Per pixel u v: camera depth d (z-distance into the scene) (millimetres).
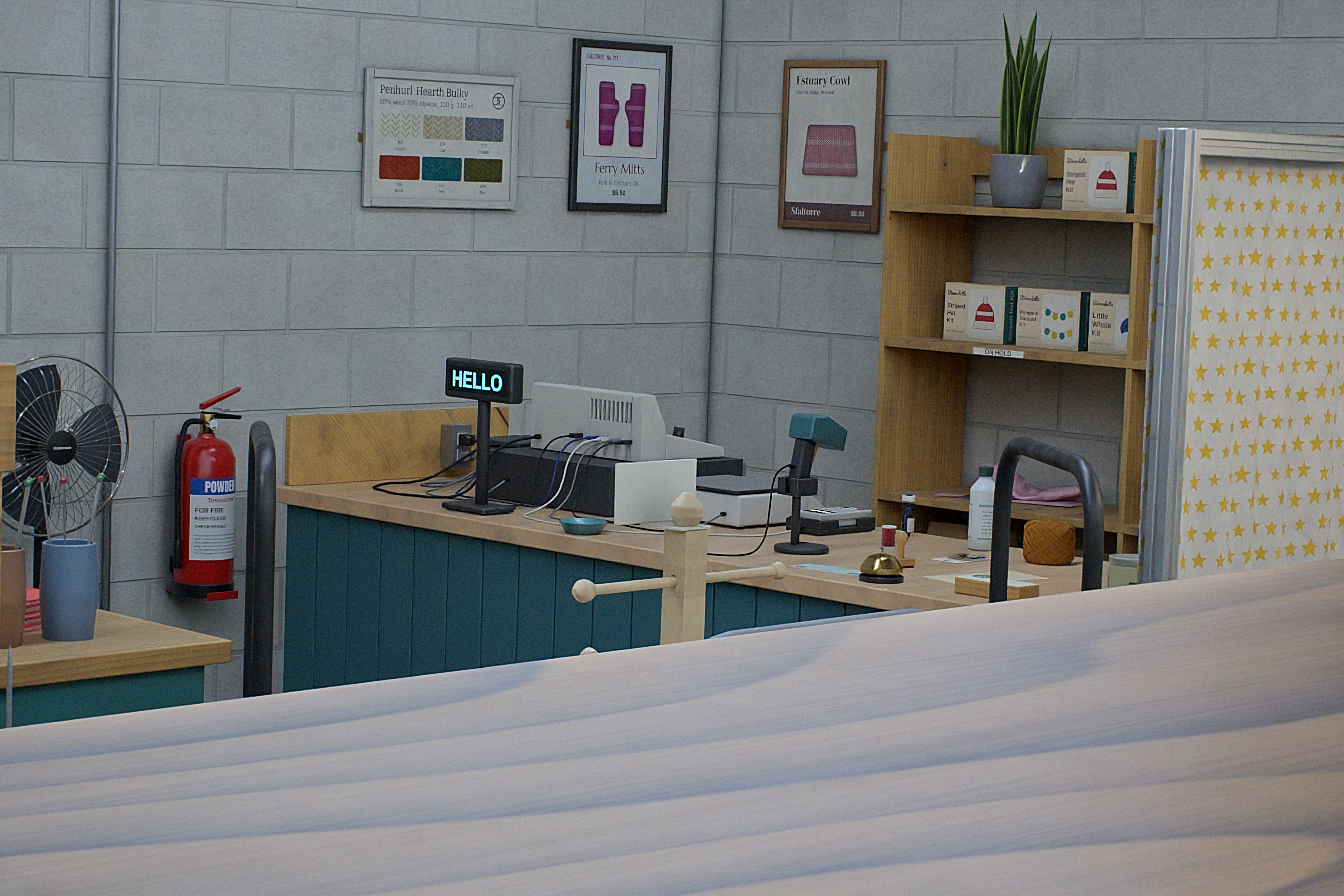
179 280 7081
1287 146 4688
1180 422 4537
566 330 8009
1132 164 7029
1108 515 7168
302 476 6563
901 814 321
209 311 7153
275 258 7280
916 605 5201
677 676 402
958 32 7709
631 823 311
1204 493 4696
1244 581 521
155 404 7065
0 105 6683
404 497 6407
